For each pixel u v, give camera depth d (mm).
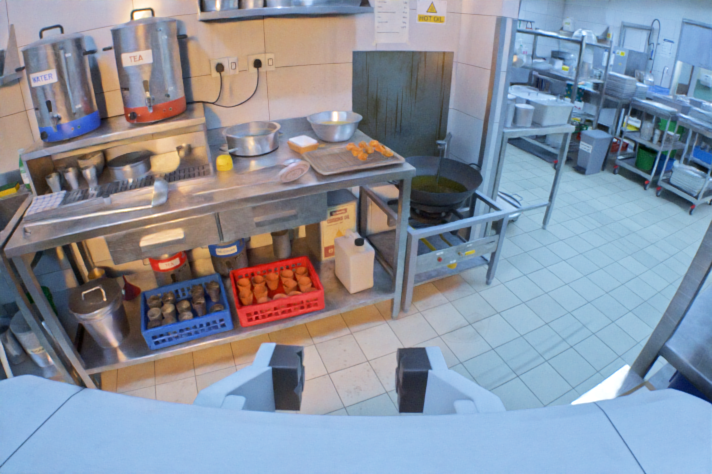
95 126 1345
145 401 79
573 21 6045
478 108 2116
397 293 1912
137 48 1216
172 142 1715
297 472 64
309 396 1592
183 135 1723
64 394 74
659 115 3263
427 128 2336
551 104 2262
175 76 1380
